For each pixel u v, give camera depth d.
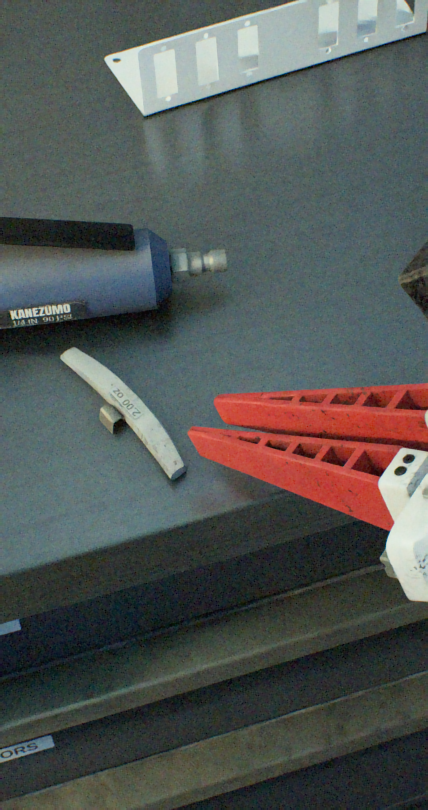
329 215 0.695
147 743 0.854
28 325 0.648
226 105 0.746
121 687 0.736
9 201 0.709
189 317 0.659
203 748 0.878
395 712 0.888
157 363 0.643
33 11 0.801
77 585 0.604
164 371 0.641
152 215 0.700
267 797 0.982
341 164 0.717
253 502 0.598
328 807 1.035
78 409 0.629
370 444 0.516
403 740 0.978
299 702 0.875
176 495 0.600
